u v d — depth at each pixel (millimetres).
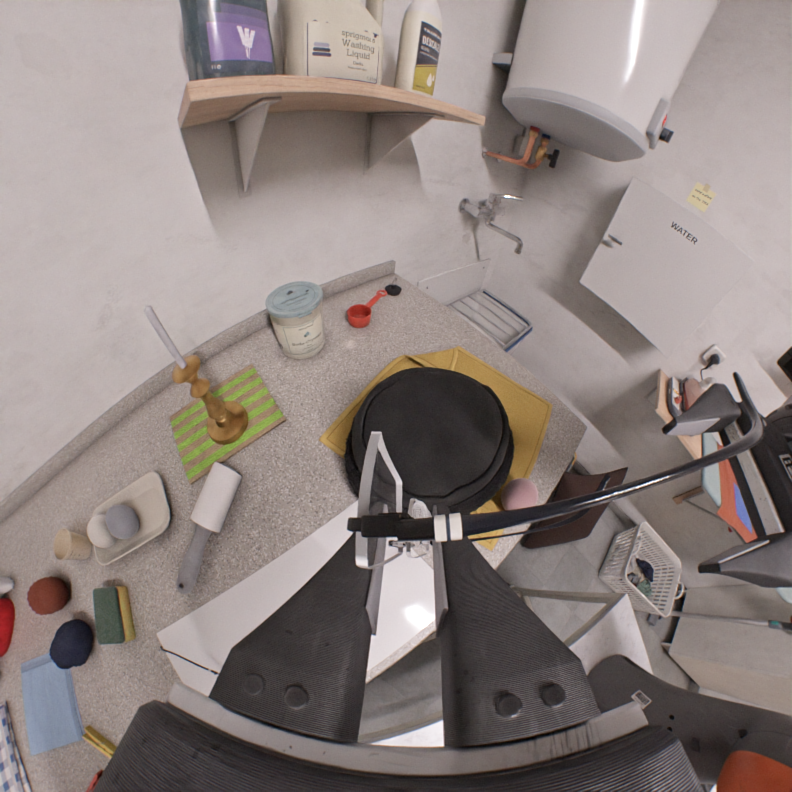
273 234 429
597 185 575
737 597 441
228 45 80
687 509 769
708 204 305
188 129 173
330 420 451
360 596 51
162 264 300
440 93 338
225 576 279
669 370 704
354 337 569
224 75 103
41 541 181
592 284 732
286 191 374
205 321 450
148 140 146
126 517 248
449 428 302
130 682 125
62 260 152
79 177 110
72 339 224
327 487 385
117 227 197
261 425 425
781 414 64
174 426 395
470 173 613
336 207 475
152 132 142
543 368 1292
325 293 628
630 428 980
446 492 276
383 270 707
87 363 269
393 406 316
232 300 469
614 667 252
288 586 291
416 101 201
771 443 54
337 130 324
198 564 259
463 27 198
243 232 380
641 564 945
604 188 562
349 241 574
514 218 942
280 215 407
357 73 174
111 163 131
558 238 846
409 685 708
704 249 339
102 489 291
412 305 655
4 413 145
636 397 895
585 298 904
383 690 686
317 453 415
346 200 475
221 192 291
